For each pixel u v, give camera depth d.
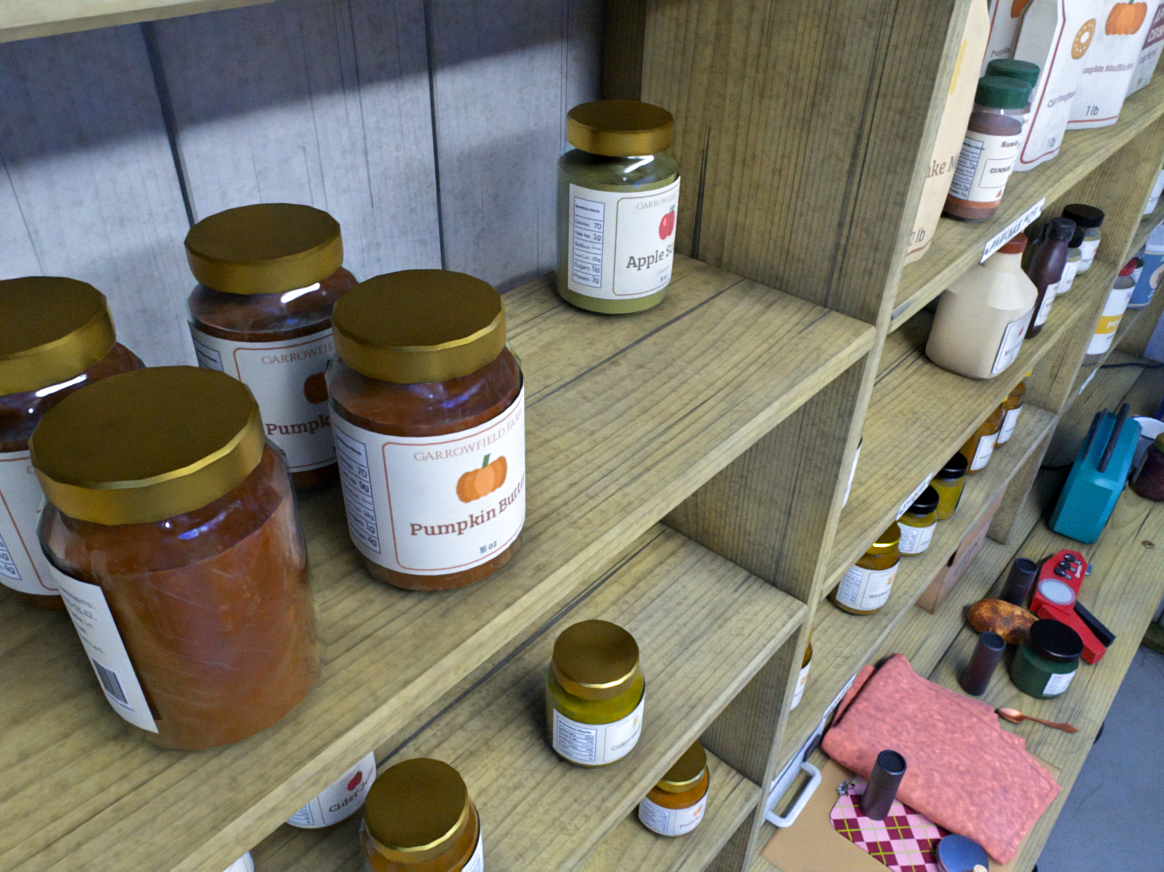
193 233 0.403
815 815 1.232
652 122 0.554
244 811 0.315
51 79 0.450
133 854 0.301
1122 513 1.773
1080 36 0.825
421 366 0.333
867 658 1.076
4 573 0.367
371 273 0.657
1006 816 1.216
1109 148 0.951
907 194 0.563
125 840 0.305
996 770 1.261
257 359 0.401
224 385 0.305
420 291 0.364
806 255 0.629
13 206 0.460
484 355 0.346
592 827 0.601
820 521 0.726
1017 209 0.793
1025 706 1.391
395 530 0.372
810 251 0.625
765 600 0.774
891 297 0.609
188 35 0.491
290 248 0.393
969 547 1.546
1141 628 1.529
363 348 0.333
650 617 0.754
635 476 0.473
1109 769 2.293
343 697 0.354
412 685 0.361
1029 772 1.279
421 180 0.657
